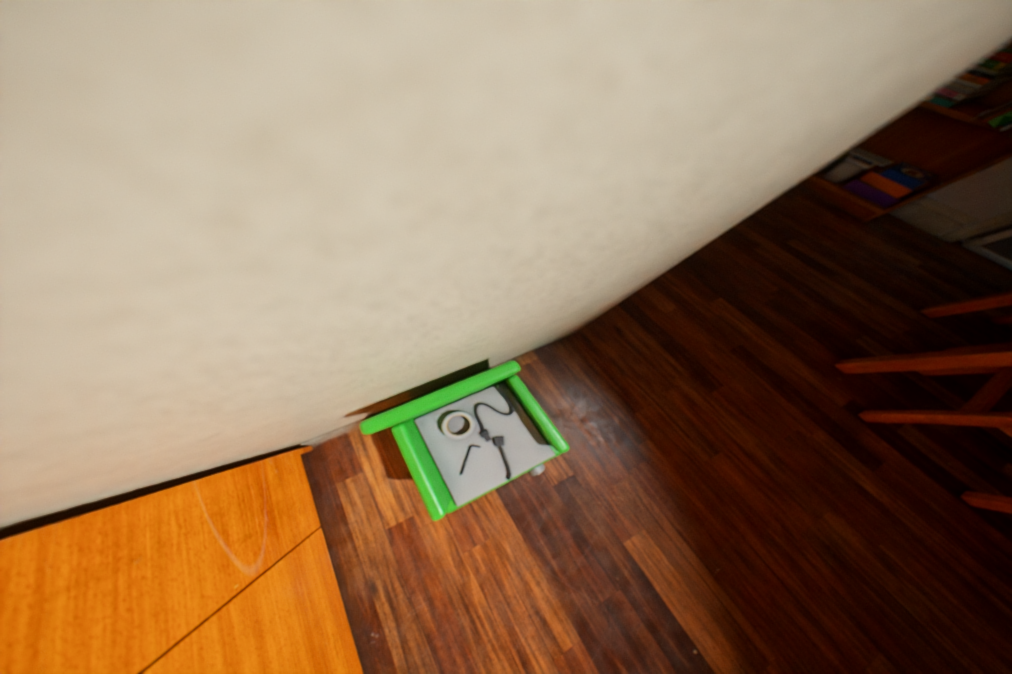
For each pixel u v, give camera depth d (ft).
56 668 0.699
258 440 1.184
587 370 2.556
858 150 3.958
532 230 0.404
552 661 1.586
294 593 1.312
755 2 0.208
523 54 0.178
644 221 0.557
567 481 2.070
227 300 0.283
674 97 0.267
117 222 0.175
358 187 0.221
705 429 2.333
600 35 0.186
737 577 1.831
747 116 0.349
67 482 0.650
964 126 3.362
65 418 0.374
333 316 0.407
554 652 1.605
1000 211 3.491
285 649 1.151
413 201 0.258
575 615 1.691
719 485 2.115
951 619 1.782
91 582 0.821
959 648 1.712
